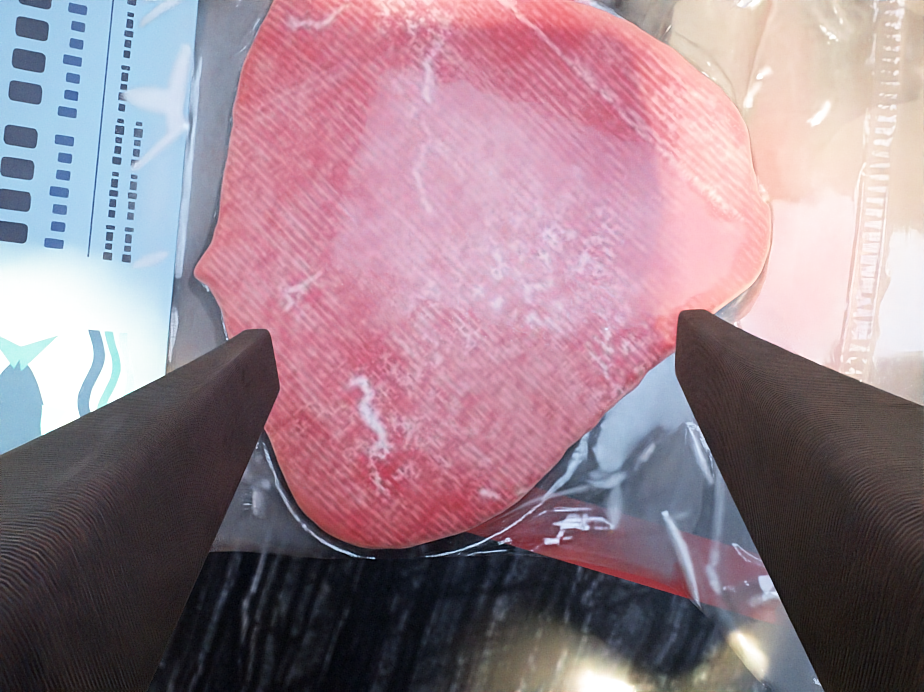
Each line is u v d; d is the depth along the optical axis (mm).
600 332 132
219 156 155
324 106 133
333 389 133
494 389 132
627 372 133
